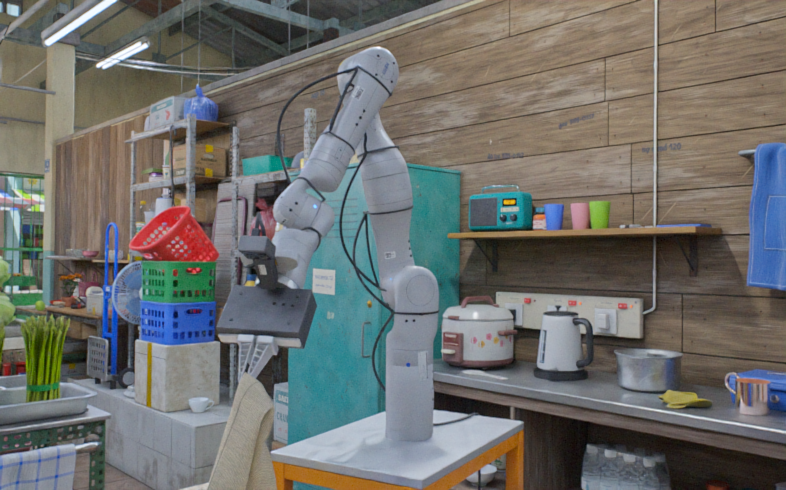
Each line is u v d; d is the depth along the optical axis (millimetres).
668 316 2306
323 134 1249
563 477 2386
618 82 2455
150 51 10372
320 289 2912
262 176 3539
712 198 2210
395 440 1321
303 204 1180
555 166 2637
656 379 2063
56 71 6813
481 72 2910
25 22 9197
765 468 2064
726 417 1762
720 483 2056
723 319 2178
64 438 1763
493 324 2467
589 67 2538
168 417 3481
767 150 2004
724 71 2190
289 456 1216
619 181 2444
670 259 2305
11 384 2106
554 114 2645
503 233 2569
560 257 2613
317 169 1210
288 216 1177
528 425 2249
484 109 2893
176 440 3411
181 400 3619
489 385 2256
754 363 2108
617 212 2447
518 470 1457
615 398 1995
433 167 2858
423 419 1324
